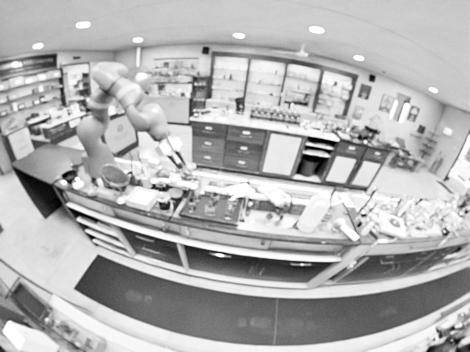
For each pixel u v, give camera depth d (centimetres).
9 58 116.9
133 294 100.4
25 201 148.7
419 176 351.6
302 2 107.8
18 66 147.1
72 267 103.3
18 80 155.8
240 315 98.5
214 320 93.0
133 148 323.1
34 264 86.5
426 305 74.5
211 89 442.5
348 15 108.0
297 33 216.4
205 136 246.1
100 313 76.4
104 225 107.1
